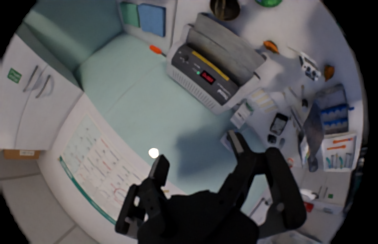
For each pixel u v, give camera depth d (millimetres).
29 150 217
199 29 313
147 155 557
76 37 348
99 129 542
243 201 58
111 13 411
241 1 140
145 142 566
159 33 480
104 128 548
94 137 530
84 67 571
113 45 630
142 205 94
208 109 641
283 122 365
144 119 583
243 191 52
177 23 378
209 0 197
